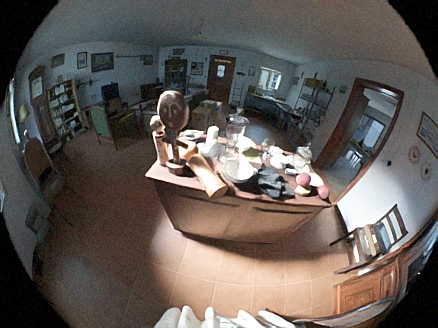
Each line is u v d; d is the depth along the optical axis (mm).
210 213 631
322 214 1365
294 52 2377
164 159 532
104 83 2259
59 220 523
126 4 480
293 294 598
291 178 624
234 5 953
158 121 416
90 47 1153
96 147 1702
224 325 207
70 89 1150
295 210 552
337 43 932
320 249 955
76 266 324
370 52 494
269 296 615
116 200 1091
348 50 898
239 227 727
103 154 1607
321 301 446
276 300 575
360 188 1058
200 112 2015
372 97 1907
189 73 4559
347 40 681
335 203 1464
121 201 1104
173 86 3221
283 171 664
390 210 454
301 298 544
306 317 346
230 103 4927
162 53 4015
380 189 712
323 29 807
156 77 4611
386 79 472
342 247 919
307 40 1406
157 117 418
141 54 3134
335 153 2173
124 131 1825
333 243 931
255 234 786
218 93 4975
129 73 3059
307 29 1034
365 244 522
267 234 776
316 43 1344
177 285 638
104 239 717
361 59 828
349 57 1075
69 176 1032
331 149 1975
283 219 610
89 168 1295
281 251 975
